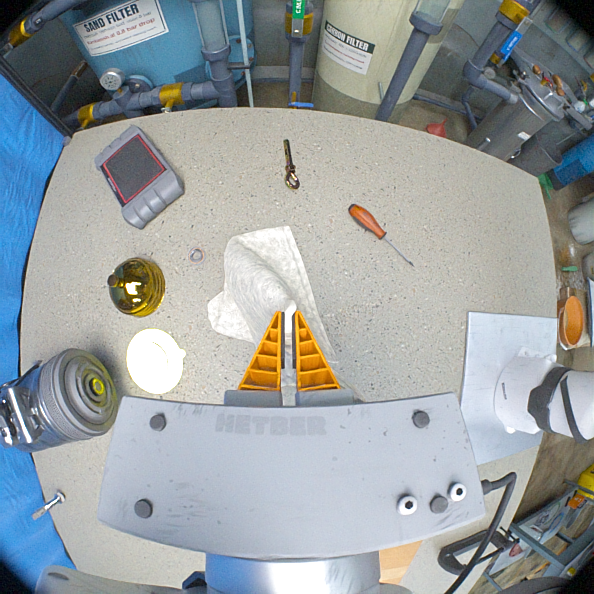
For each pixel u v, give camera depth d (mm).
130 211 393
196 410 84
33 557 187
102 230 426
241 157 449
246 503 63
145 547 356
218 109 461
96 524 353
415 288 436
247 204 440
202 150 449
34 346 394
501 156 774
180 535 52
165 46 484
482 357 419
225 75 517
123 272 361
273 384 131
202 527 56
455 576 364
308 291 424
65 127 407
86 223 426
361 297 431
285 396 410
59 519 341
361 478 68
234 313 397
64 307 407
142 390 400
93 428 272
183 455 72
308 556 51
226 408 86
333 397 112
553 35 377
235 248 359
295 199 444
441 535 384
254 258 300
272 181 446
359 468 71
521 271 452
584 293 1065
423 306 434
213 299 410
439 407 84
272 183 446
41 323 400
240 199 440
